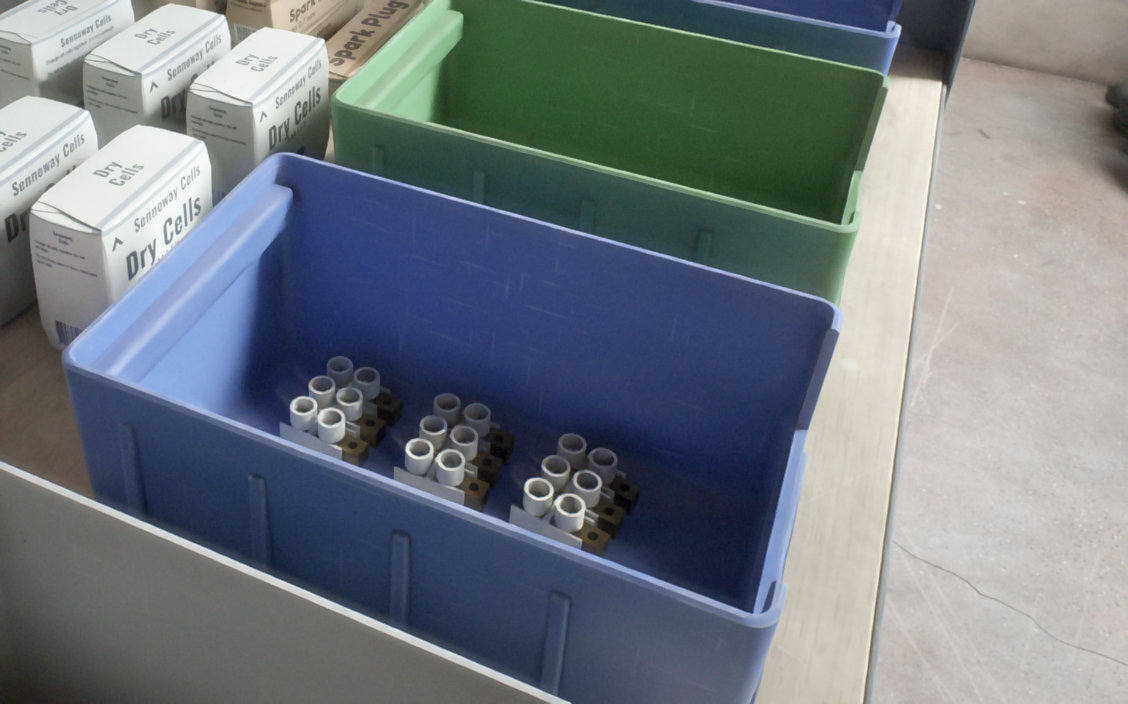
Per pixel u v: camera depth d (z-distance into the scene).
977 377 2.102
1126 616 1.679
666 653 0.231
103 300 0.363
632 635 0.233
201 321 0.331
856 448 0.357
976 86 3.047
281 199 0.349
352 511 0.253
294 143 0.455
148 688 0.255
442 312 0.353
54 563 0.251
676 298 0.316
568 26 0.449
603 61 0.449
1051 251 2.431
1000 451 1.949
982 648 1.630
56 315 0.377
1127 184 2.655
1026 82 3.070
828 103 0.418
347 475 0.248
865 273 0.431
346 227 0.355
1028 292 2.313
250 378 0.366
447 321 0.353
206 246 0.326
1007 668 1.604
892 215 0.464
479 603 0.249
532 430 0.354
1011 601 1.697
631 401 0.336
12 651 0.274
